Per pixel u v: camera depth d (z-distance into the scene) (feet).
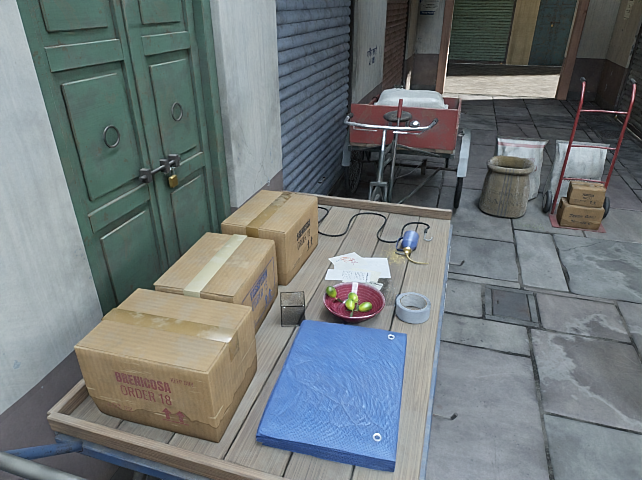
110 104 5.078
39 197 4.007
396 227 6.760
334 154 14.351
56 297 4.337
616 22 25.776
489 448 6.442
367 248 6.196
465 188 15.298
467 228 12.606
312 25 10.785
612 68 25.345
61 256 4.328
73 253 4.463
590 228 12.451
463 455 6.346
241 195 7.894
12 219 3.787
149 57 5.638
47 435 4.459
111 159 5.207
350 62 14.571
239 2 6.932
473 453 6.373
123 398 3.526
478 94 30.331
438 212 6.967
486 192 13.171
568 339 8.506
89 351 3.371
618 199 14.388
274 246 4.883
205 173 7.211
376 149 11.891
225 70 6.798
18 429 4.125
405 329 4.677
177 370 3.209
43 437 4.415
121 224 5.558
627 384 7.506
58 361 4.467
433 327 4.705
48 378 4.376
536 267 10.774
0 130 3.584
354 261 5.873
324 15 11.529
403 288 5.338
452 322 8.953
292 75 10.059
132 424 3.640
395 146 9.926
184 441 3.500
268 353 4.366
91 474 5.149
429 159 18.002
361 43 15.028
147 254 6.081
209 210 7.512
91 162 4.926
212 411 3.318
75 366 4.693
